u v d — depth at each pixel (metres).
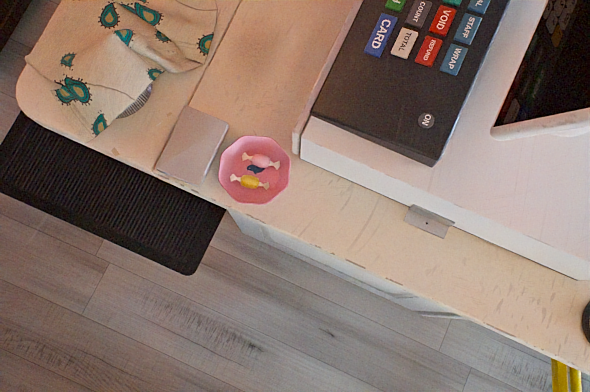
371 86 0.697
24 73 0.828
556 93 0.551
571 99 0.528
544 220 0.692
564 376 1.700
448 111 0.677
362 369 1.798
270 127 0.819
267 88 0.830
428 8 0.709
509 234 0.714
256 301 1.832
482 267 0.785
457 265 0.785
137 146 0.811
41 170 1.899
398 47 0.701
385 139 0.679
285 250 1.794
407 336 1.819
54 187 1.889
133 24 0.835
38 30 1.997
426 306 1.515
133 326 1.812
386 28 0.709
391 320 1.827
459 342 1.818
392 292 1.623
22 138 1.919
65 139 1.921
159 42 0.828
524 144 0.710
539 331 0.770
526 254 0.768
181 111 0.822
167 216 1.875
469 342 1.819
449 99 0.681
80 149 1.915
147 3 0.845
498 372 1.803
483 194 0.697
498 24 0.698
